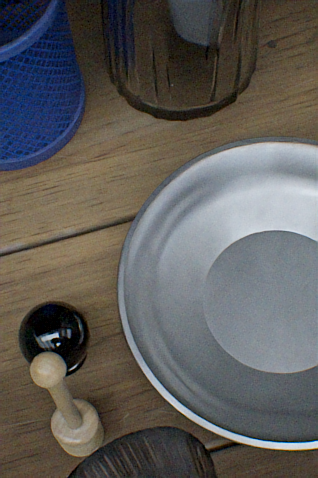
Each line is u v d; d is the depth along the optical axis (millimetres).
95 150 456
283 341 410
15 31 476
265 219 434
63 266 431
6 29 475
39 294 425
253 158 430
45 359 298
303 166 431
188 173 423
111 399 403
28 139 432
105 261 431
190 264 424
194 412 377
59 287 426
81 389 406
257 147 428
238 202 435
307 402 394
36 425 400
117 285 399
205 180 428
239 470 389
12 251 438
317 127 458
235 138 457
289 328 412
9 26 490
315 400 394
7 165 446
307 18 486
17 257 433
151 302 411
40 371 297
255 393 397
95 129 461
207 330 413
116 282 426
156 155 454
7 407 403
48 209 443
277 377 403
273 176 435
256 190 436
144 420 399
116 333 416
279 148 428
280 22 485
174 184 421
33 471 391
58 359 300
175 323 411
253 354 408
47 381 297
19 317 421
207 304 418
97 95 470
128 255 407
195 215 430
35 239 437
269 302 418
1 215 443
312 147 427
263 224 433
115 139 459
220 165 428
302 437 372
